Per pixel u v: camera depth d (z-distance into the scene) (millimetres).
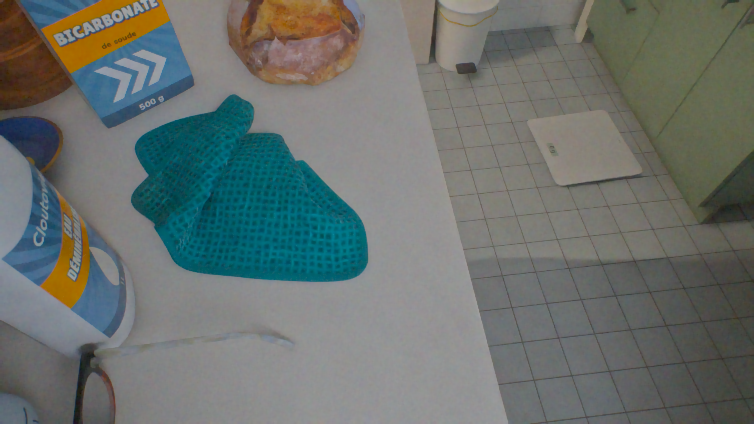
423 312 409
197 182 448
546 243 1485
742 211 1550
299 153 508
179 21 634
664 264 1445
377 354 389
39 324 322
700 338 1320
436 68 1938
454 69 1917
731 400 1234
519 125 1762
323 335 398
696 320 1349
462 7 1690
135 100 525
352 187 483
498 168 1651
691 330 1333
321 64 550
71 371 384
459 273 430
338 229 439
